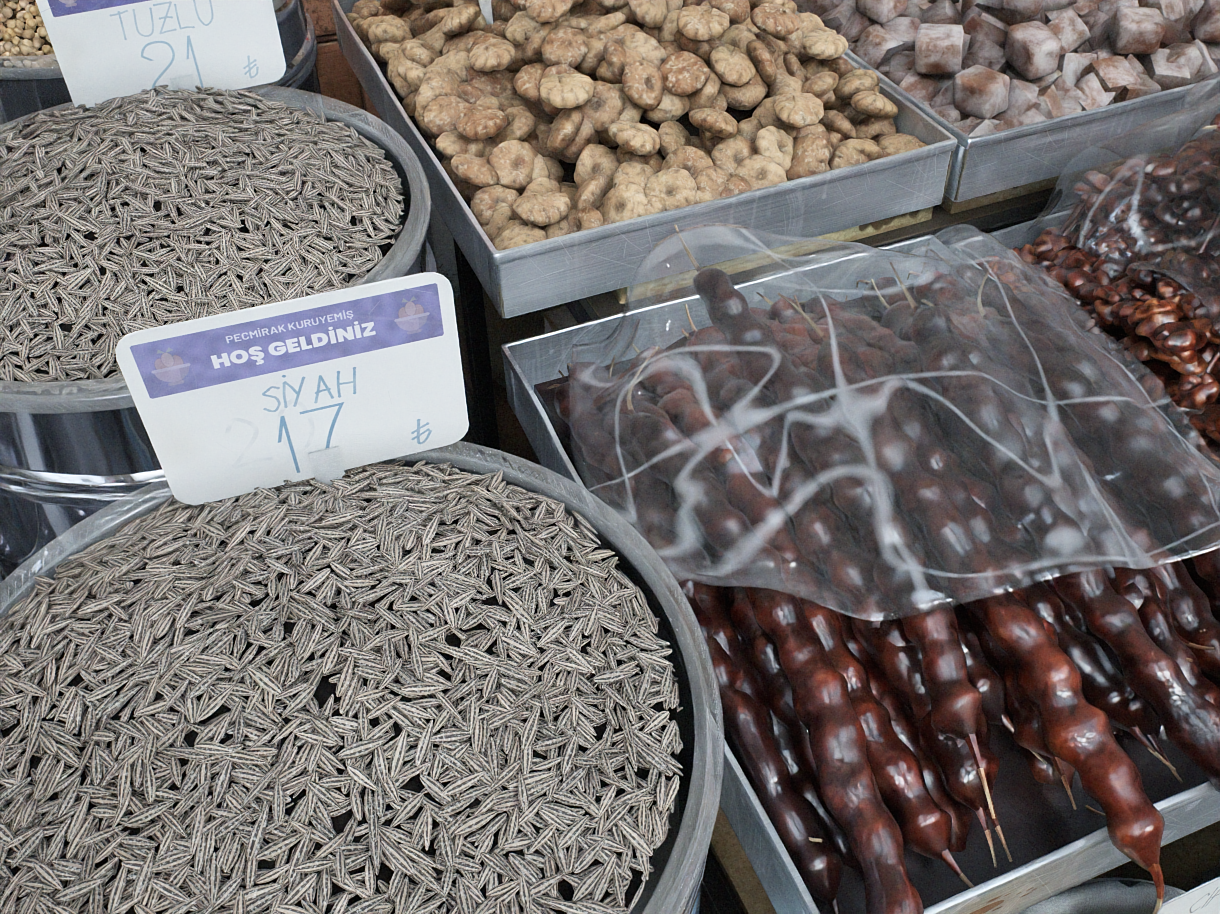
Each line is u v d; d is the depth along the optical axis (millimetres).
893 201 1084
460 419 707
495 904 516
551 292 987
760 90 1078
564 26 1082
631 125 1003
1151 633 777
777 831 697
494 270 954
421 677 564
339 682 555
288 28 1211
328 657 563
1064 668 700
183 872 507
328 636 583
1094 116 1109
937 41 1124
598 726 590
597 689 606
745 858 1401
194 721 549
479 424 1903
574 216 988
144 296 774
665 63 1046
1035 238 1187
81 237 795
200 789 525
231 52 984
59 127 893
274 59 1004
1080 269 1034
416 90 1126
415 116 1104
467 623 597
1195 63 1154
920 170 1072
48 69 1062
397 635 580
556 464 958
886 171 1054
